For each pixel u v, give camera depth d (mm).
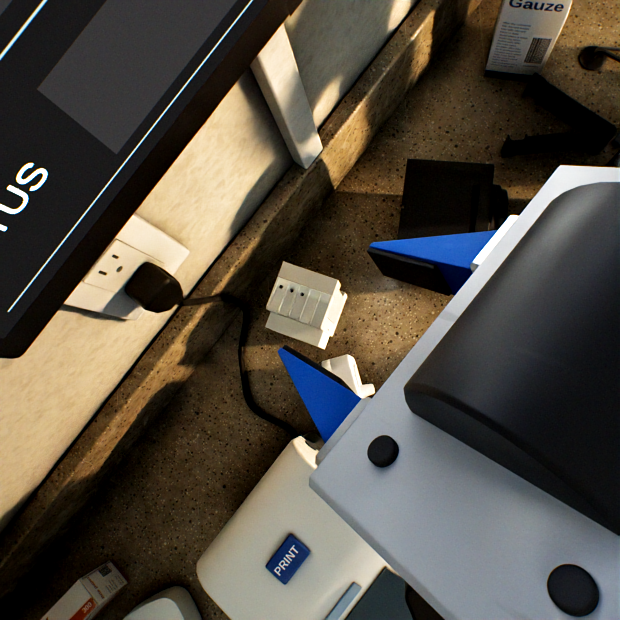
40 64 135
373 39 446
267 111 380
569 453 67
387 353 518
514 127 528
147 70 165
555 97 499
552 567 71
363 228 539
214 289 460
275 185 471
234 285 487
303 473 391
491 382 74
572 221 85
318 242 544
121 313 373
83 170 170
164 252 368
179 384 536
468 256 147
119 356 434
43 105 143
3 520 450
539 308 77
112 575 514
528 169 520
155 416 538
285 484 394
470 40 547
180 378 527
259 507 397
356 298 530
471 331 83
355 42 423
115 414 459
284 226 496
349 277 534
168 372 490
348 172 549
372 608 376
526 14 440
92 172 174
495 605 72
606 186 85
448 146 536
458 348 82
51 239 178
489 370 75
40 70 136
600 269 76
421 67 527
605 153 510
